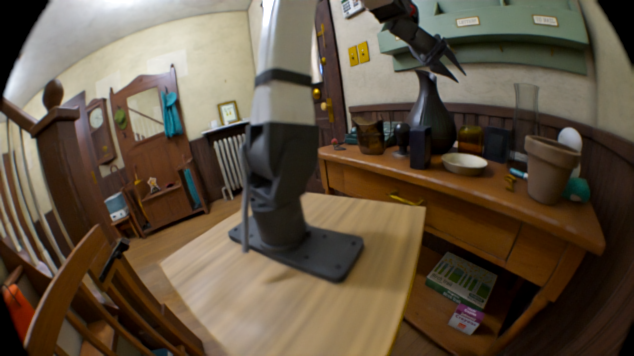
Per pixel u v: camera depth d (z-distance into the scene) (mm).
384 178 489
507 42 301
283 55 165
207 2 1353
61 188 204
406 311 606
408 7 265
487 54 384
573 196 154
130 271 445
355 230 260
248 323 146
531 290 433
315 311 155
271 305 165
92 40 638
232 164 2326
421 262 812
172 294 1007
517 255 231
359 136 549
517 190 241
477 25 315
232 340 129
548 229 158
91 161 1314
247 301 170
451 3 374
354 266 200
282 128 178
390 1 242
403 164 437
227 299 172
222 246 262
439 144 447
